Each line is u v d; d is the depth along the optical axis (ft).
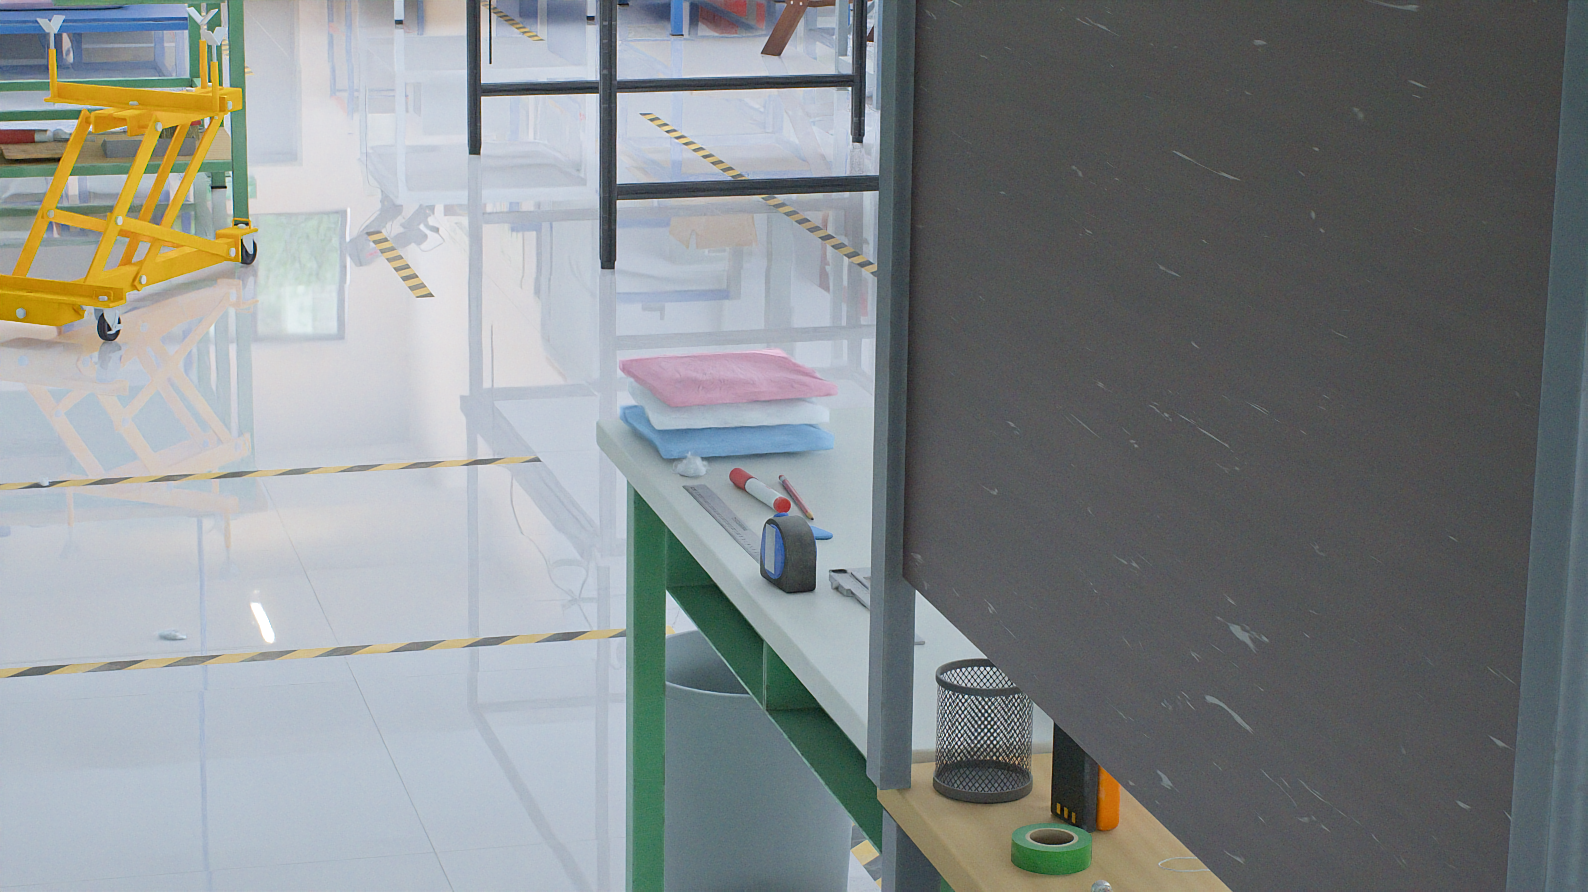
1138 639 7.404
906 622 9.140
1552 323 5.399
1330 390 6.359
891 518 9.056
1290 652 6.603
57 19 27.792
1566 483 5.381
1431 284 5.924
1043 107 7.826
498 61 41.716
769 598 10.955
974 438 8.443
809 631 10.619
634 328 27.141
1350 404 6.275
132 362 25.737
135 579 20.245
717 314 27.697
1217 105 6.819
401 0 44.879
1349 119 6.217
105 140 31.014
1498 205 5.665
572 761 17.264
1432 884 6.042
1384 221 6.095
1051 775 9.376
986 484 8.370
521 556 20.833
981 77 8.248
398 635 19.258
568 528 21.456
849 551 11.494
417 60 41.700
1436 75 5.864
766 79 35.685
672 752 14.174
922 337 8.820
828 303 28.175
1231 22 6.728
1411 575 6.061
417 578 20.348
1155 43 7.129
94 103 27.658
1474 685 5.841
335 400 24.657
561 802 16.688
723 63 41.827
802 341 26.769
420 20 45.381
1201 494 7.007
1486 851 5.829
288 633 19.265
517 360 25.986
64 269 29.082
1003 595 8.286
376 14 45.923
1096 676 7.674
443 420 24.125
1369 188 6.149
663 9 46.887
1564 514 5.393
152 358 25.876
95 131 27.395
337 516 21.650
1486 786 5.817
